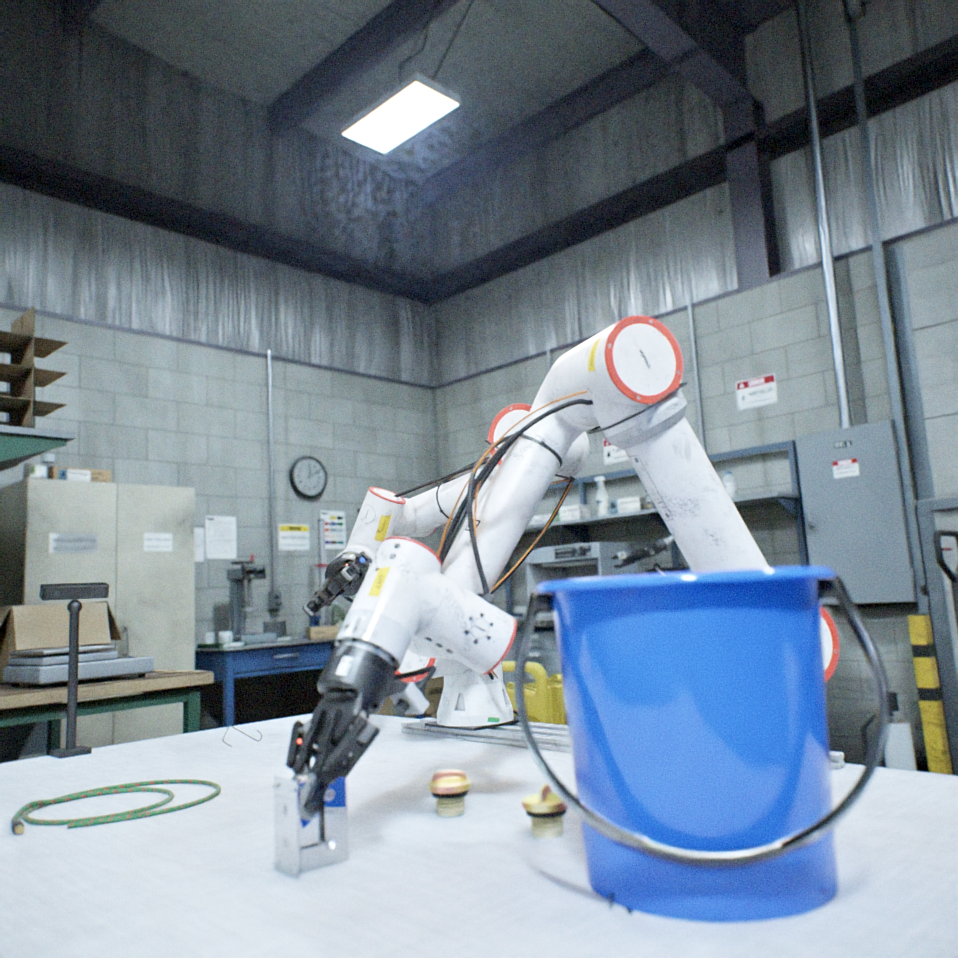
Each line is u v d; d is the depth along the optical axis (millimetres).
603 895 722
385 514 1654
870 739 4546
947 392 4327
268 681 5715
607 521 5681
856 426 4544
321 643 5242
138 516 4768
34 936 722
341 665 905
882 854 807
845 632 4669
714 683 674
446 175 7467
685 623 681
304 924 703
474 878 792
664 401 1083
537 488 1173
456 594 995
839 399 4678
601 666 716
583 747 741
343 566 1500
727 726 671
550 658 5170
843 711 4652
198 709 2706
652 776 683
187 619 4885
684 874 669
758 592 686
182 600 4880
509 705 1632
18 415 2587
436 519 1714
